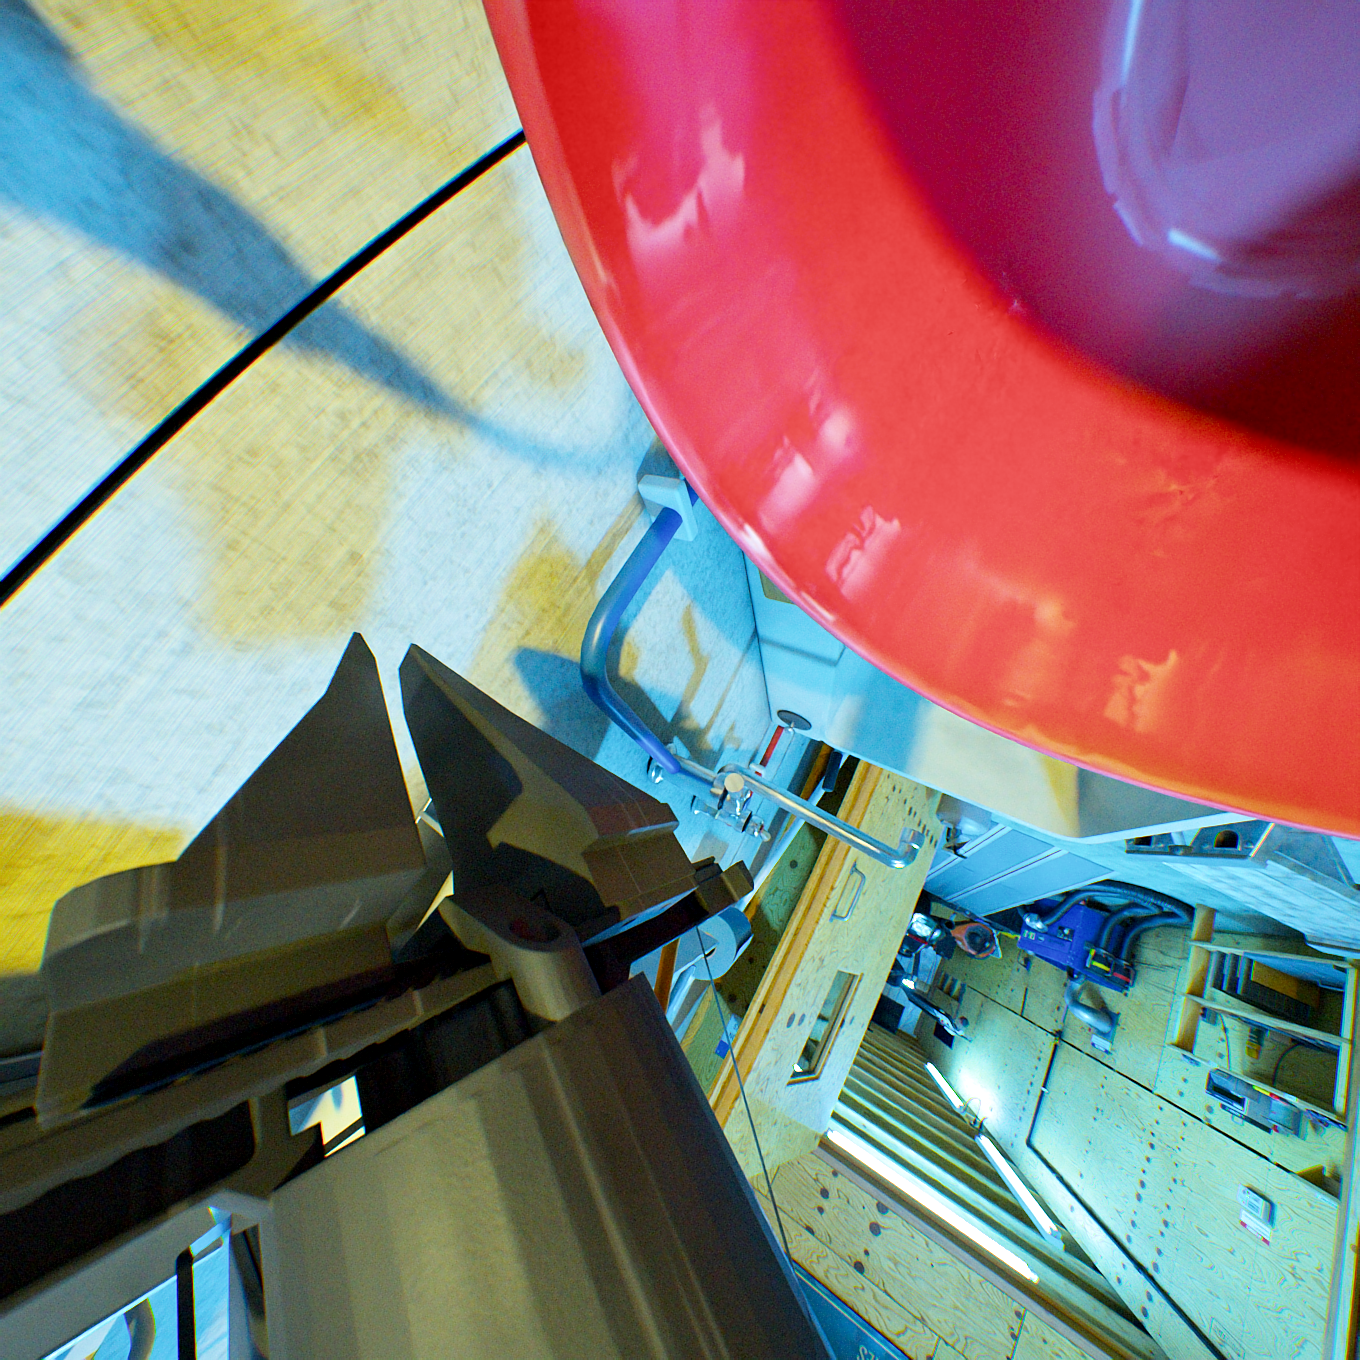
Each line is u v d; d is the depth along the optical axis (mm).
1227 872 665
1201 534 122
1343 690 100
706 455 105
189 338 92
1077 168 104
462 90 115
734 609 483
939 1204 2189
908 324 117
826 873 1412
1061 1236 2465
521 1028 55
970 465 136
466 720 93
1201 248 107
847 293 106
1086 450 132
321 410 120
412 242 121
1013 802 676
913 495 136
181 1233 97
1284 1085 1980
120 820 112
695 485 108
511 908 64
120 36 69
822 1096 1628
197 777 125
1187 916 2576
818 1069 1585
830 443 122
